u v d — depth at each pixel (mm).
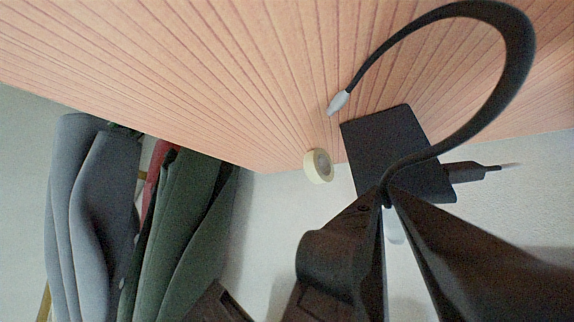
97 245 308
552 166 165
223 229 293
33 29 51
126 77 75
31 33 52
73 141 344
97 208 356
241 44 62
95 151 354
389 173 63
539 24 53
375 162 101
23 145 577
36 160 601
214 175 312
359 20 54
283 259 287
